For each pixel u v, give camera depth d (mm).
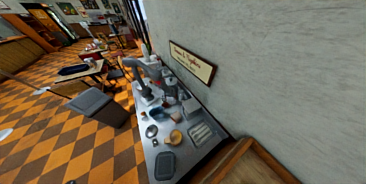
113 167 1116
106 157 1193
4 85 2419
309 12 156
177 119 648
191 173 572
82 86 1296
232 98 392
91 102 1050
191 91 780
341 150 185
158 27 880
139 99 877
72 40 5539
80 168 1113
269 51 223
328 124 186
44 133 1441
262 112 299
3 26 4075
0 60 2661
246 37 254
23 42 3433
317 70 172
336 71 155
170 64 1016
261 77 261
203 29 383
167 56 997
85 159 1180
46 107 1837
